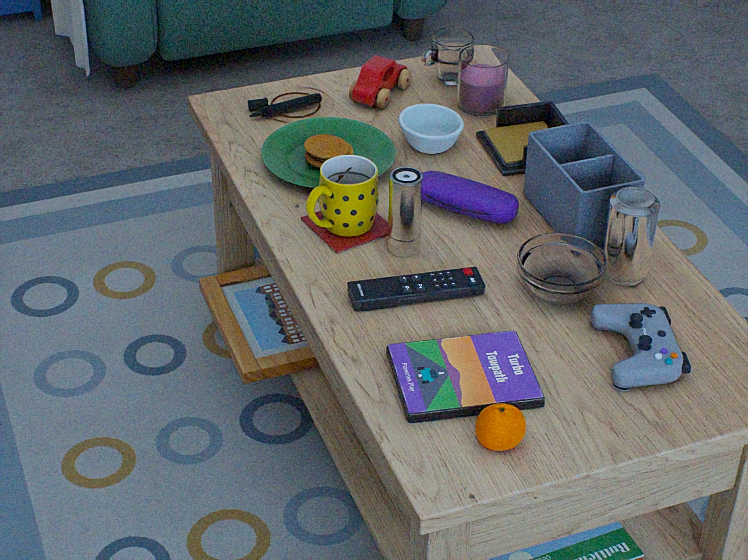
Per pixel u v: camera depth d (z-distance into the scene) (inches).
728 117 125.34
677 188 115.42
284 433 91.56
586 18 140.43
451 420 66.73
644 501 69.51
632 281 75.07
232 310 91.37
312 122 87.09
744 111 126.24
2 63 131.29
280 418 92.69
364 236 78.28
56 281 104.15
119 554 83.07
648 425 66.64
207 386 95.10
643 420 66.92
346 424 83.92
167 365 96.77
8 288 103.39
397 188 74.57
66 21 128.75
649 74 130.77
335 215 77.10
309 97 89.47
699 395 68.40
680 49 135.51
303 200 81.39
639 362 68.48
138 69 130.70
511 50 134.76
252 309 91.46
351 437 83.03
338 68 131.39
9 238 108.41
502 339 70.67
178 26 124.08
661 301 74.30
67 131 121.73
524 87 92.35
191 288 103.72
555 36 137.22
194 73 130.23
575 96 127.25
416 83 92.55
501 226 79.60
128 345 98.40
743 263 107.24
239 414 92.94
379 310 73.34
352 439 82.90
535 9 141.84
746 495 71.74
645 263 74.45
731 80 130.77
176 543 83.84
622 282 75.21
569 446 65.43
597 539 76.09
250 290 93.07
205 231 109.54
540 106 87.11
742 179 116.66
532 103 87.08
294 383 95.48
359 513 86.02
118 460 89.33
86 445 90.37
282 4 126.56
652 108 125.76
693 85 129.89
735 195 114.73
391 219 76.07
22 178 115.72
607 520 69.30
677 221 111.61
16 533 84.25
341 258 76.93
